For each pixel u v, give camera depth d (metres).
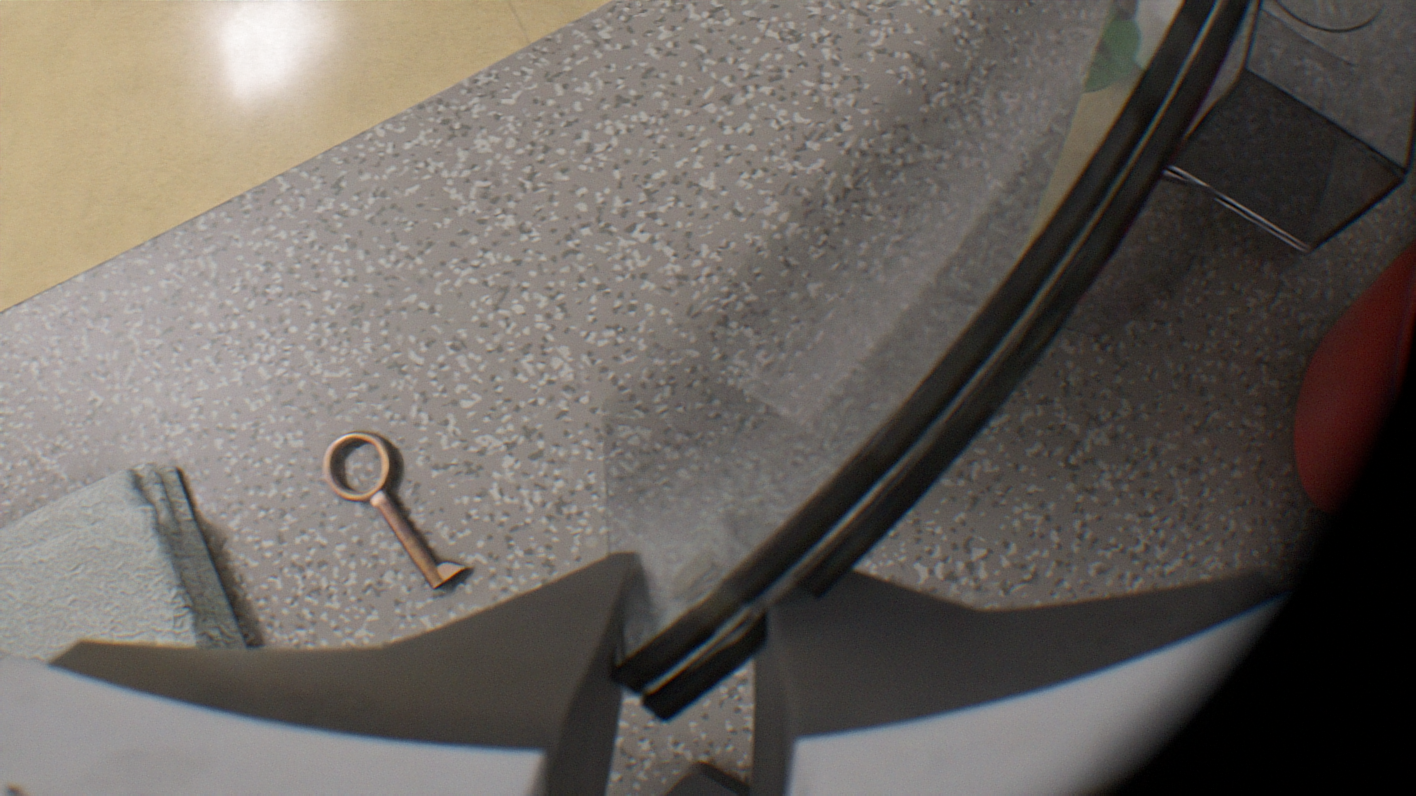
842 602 0.063
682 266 0.302
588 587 0.081
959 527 0.223
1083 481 0.211
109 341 0.367
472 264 0.330
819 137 0.305
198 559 0.301
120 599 0.284
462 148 0.354
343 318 0.337
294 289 0.350
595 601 0.075
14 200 1.656
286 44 1.594
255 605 0.290
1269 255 0.211
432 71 1.465
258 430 0.326
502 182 0.341
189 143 1.568
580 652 0.060
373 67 1.508
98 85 1.712
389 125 0.370
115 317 0.372
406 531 0.283
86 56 1.760
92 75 1.730
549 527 0.273
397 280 0.337
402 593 0.277
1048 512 0.211
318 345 0.335
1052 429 0.225
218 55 1.637
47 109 1.734
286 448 0.318
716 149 0.317
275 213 0.369
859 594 0.064
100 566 0.293
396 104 1.460
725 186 0.310
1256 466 0.180
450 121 0.361
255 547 0.302
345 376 0.325
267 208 0.372
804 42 0.323
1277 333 0.197
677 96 0.332
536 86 0.355
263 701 0.051
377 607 0.277
